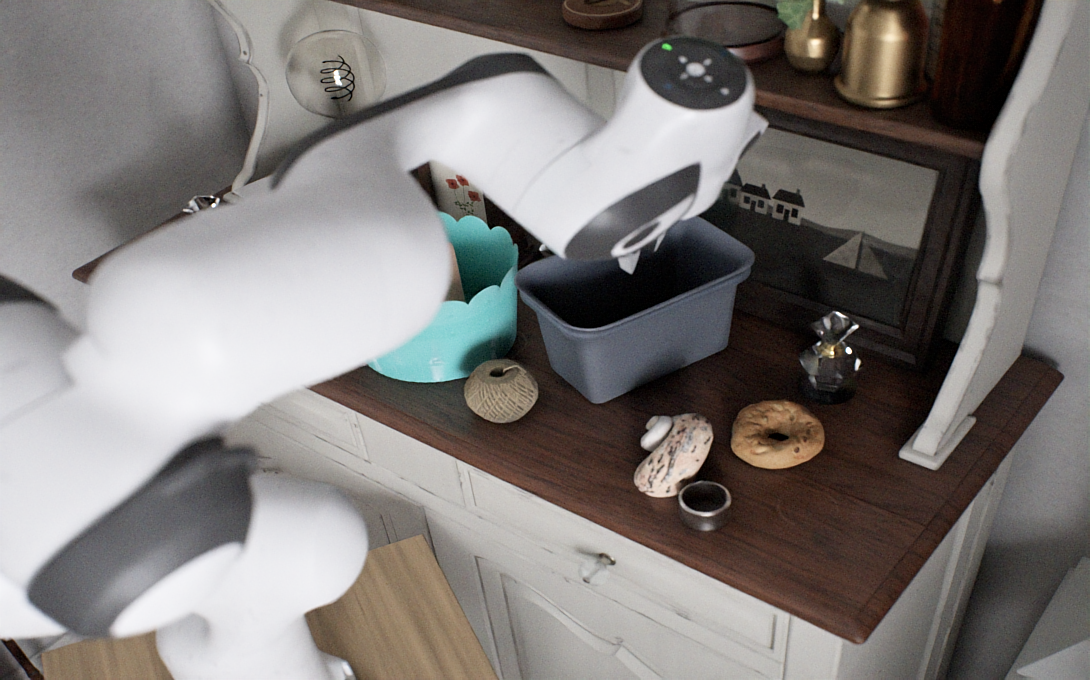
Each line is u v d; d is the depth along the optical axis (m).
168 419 0.533
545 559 1.263
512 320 1.272
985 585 1.544
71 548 0.502
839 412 1.184
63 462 0.513
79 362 0.538
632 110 0.762
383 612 1.197
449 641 1.164
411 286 0.599
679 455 1.086
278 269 0.542
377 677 1.135
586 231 0.774
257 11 1.456
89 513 0.508
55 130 1.616
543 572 1.283
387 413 1.231
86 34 1.591
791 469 1.126
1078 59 0.925
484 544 1.325
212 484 0.531
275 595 0.823
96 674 1.157
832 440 1.154
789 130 1.181
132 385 0.533
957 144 0.928
